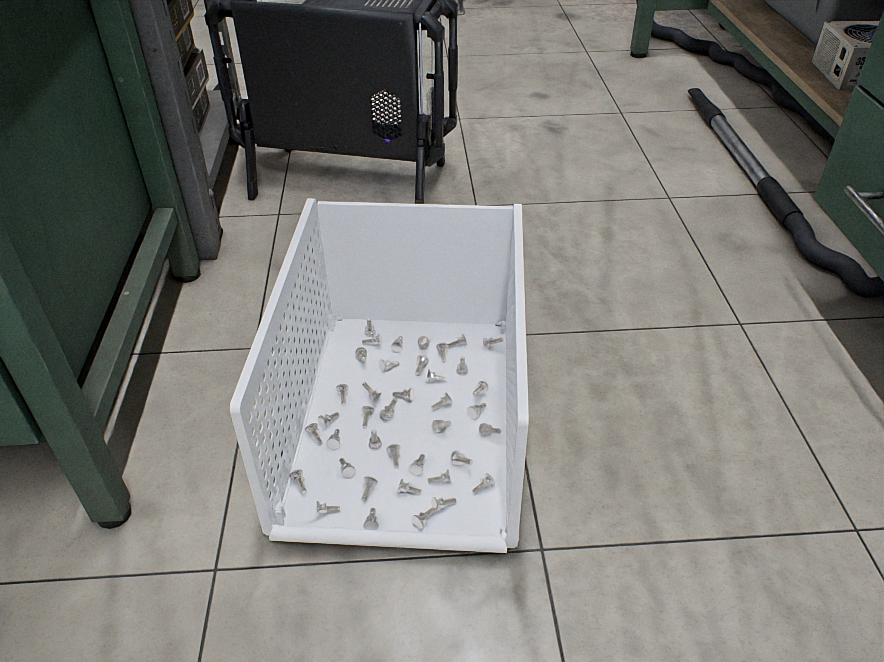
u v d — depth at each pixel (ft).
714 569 2.946
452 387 3.675
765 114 5.967
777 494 3.212
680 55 6.901
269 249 4.622
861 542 3.031
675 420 3.535
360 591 2.889
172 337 4.013
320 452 3.375
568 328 4.039
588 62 6.797
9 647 2.735
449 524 3.083
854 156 3.555
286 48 4.474
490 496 3.186
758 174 5.053
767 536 3.063
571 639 2.738
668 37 7.124
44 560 3.004
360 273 3.860
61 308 2.929
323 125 4.763
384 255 3.774
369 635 2.756
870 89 3.411
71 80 3.122
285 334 3.109
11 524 3.133
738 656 2.685
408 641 2.738
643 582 2.907
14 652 2.720
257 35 4.459
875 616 2.794
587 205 4.970
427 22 4.157
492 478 3.186
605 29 7.422
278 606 2.846
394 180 5.240
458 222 3.614
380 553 3.014
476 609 2.829
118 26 3.404
